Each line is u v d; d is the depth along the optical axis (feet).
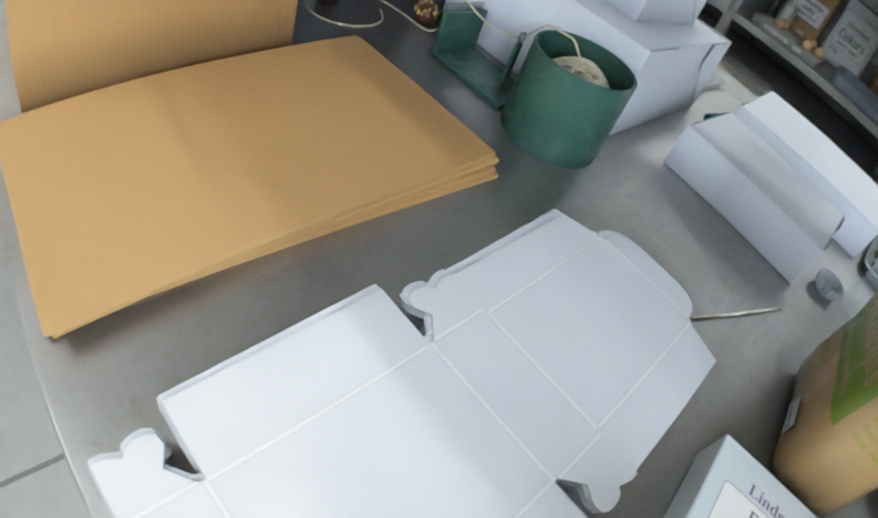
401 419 0.799
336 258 1.064
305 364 0.812
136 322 0.834
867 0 5.559
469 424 0.827
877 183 5.177
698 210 1.623
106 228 0.875
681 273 1.373
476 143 1.387
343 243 1.095
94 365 0.758
